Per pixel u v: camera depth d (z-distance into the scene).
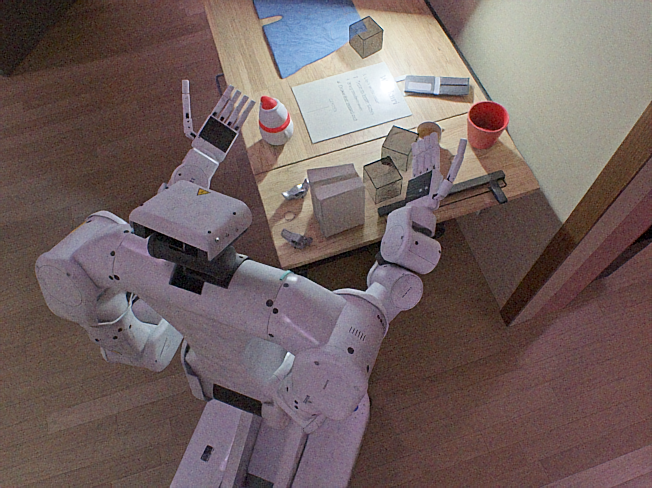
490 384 1.961
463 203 1.319
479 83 1.595
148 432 1.966
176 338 1.038
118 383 2.062
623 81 1.044
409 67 1.550
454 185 1.325
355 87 1.523
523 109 1.462
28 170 2.607
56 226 2.435
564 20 1.166
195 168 1.088
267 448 1.587
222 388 1.068
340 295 0.739
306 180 1.345
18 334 2.190
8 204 2.516
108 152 2.623
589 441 1.841
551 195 1.456
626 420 1.864
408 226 0.972
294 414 0.910
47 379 2.089
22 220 2.465
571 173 1.327
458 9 1.659
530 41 1.324
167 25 3.046
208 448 1.567
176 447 1.933
